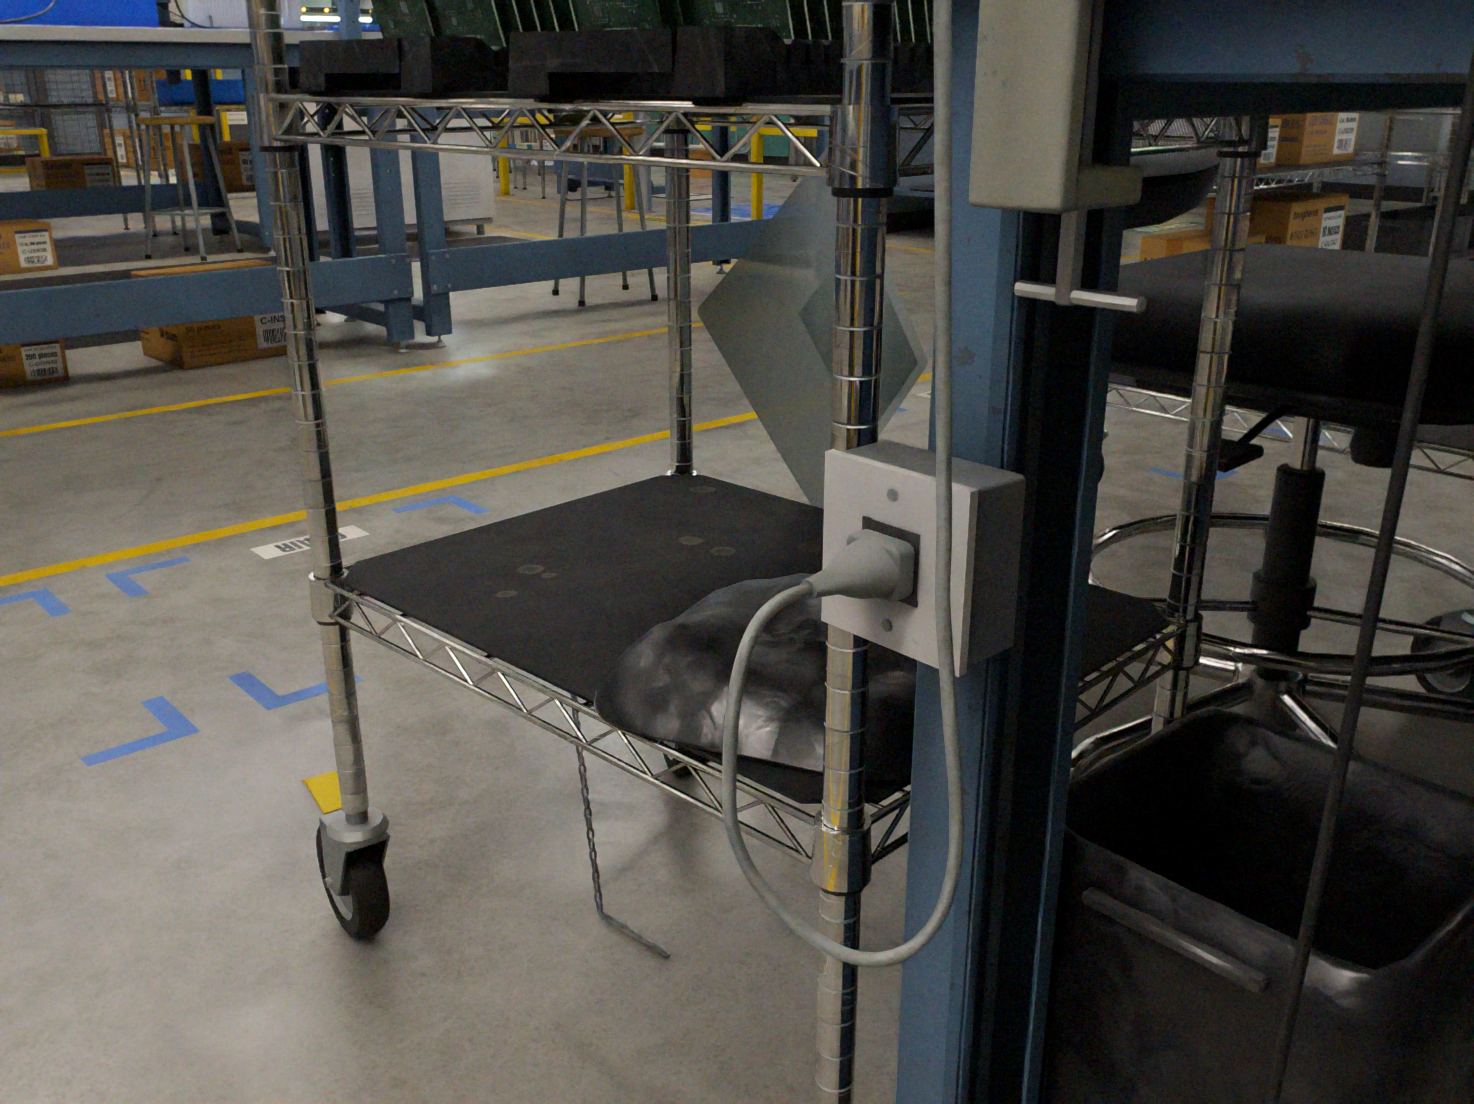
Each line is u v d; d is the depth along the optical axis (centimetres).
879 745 81.5
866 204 64.3
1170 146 84.5
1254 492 267.7
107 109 699.5
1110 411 331.9
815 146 1036.1
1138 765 82.4
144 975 124.8
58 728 171.9
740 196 911.7
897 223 706.8
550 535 124.5
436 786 157.8
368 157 637.2
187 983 123.7
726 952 127.9
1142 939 70.2
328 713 175.8
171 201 647.4
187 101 693.3
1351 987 62.1
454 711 176.3
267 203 613.7
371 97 90.9
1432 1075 65.4
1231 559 230.9
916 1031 71.2
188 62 340.9
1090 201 49.8
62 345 363.5
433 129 113.6
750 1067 113.1
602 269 440.9
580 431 314.1
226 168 713.9
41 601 213.2
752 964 126.2
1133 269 138.8
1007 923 76.3
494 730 171.2
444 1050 115.1
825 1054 82.3
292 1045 115.8
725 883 138.8
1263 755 85.8
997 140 49.6
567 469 284.0
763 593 96.3
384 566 116.7
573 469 284.0
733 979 124.1
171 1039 116.5
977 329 57.2
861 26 61.6
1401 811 79.8
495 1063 113.6
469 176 675.6
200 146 702.0
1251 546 237.3
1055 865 71.2
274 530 246.3
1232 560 230.5
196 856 143.7
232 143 712.6
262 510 257.6
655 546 121.6
